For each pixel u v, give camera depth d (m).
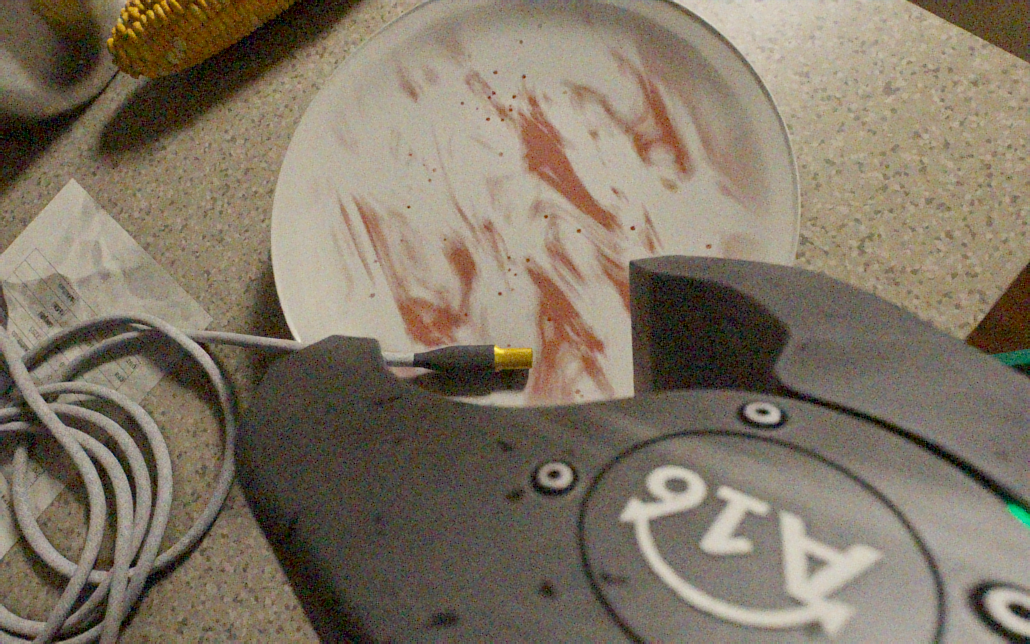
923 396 0.051
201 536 0.220
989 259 0.194
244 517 0.219
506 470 0.051
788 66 0.221
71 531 0.229
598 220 0.201
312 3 0.267
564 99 0.213
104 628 0.204
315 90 0.256
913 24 0.216
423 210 0.213
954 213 0.199
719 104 0.195
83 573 0.214
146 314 0.236
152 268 0.250
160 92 0.271
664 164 0.200
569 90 0.213
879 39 0.217
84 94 0.270
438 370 0.187
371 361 0.083
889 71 0.214
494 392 0.190
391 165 0.219
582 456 0.051
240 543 0.217
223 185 0.253
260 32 0.268
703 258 0.114
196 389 0.234
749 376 0.083
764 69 0.222
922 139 0.206
